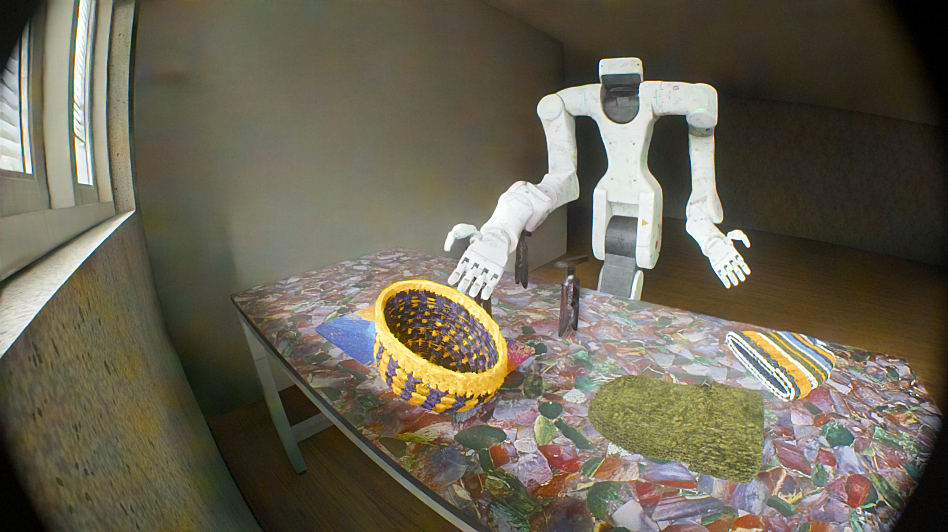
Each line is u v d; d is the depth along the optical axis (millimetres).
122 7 542
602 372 591
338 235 1984
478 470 402
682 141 6099
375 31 1876
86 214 355
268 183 1608
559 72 3632
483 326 534
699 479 330
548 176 1032
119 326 212
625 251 1043
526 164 3362
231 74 1322
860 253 3720
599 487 355
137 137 1046
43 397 53
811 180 4489
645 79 5081
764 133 4928
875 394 338
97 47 509
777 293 2680
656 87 826
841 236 4245
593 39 3399
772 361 463
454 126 2548
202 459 453
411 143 2275
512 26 2871
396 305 539
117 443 104
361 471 1286
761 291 2771
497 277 655
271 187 1625
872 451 245
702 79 4444
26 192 191
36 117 210
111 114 630
